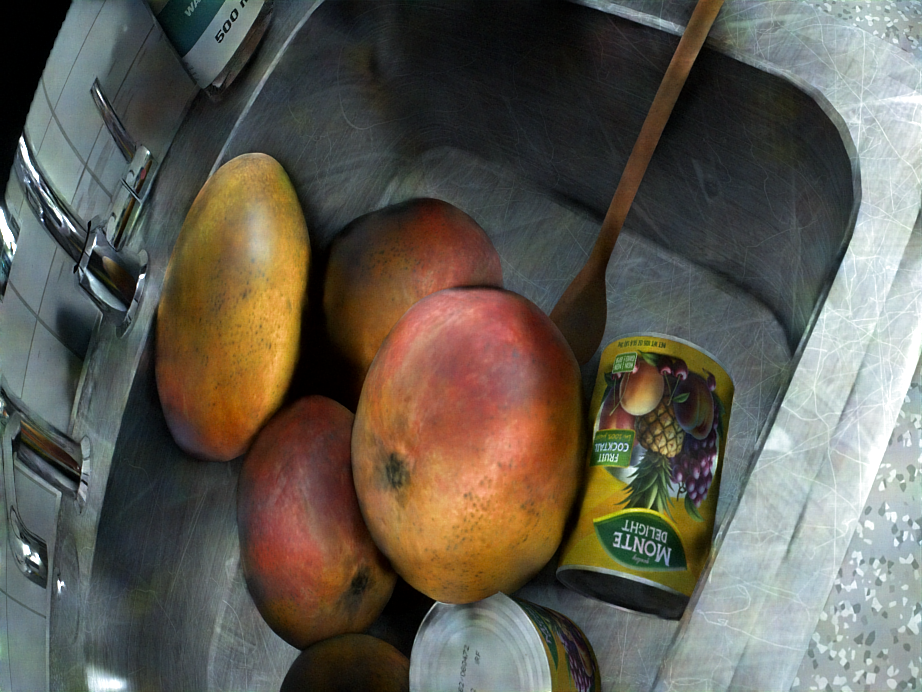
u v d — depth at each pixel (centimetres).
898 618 22.2
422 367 25.1
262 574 28.4
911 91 25.7
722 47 26.5
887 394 23.1
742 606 22.2
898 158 25.0
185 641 35.9
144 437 28.1
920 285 23.8
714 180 34.8
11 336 11.9
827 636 22.2
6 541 13.8
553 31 30.1
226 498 38.5
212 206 23.5
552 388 28.0
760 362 41.9
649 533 31.9
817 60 26.0
